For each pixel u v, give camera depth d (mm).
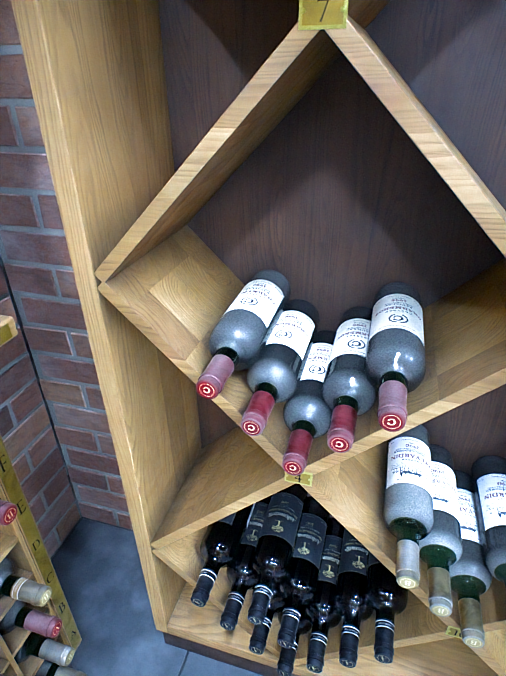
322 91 623
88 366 1044
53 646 842
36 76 461
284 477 652
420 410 532
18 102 775
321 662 808
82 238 544
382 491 760
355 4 406
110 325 618
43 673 891
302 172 684
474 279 680
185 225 775
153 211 502
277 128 663
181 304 653
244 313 627
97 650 1065
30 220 885
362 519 680
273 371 614
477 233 657
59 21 456
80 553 1280
